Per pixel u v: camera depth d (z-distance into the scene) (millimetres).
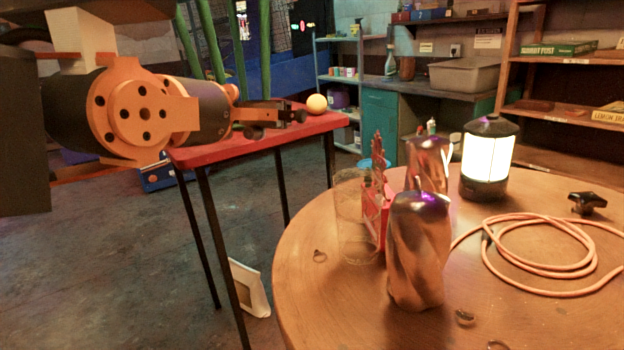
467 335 340
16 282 2163
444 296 371
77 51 185
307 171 3426
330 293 410
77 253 2410
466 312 366
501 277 403
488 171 547
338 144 3692
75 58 187
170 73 5405
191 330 1685
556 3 1907
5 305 1972
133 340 1659
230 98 286
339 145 3668
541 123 2168
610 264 414
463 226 514
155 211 2905
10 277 2218
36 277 2193
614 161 1896
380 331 353
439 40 2630
